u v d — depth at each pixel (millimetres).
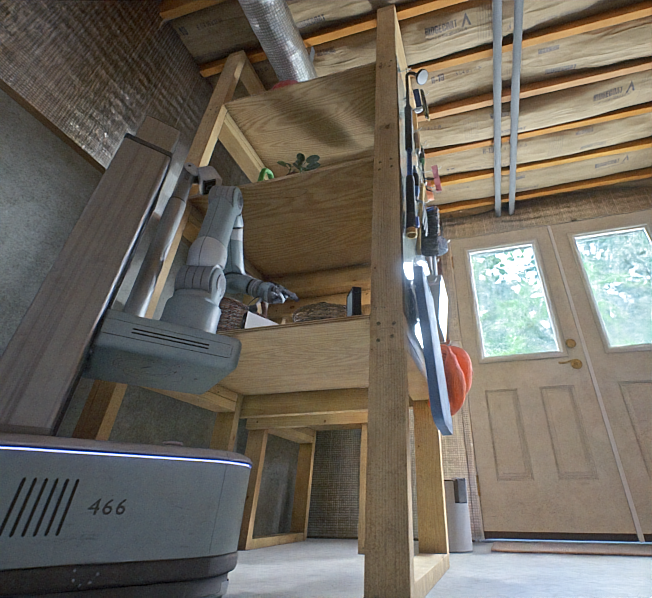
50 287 688
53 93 1316
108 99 1532
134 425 1325
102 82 1515
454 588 855
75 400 1145
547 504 2037
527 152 2606
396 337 919
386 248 1070
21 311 1039
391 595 665
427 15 1904
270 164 2084
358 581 932
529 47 2079
